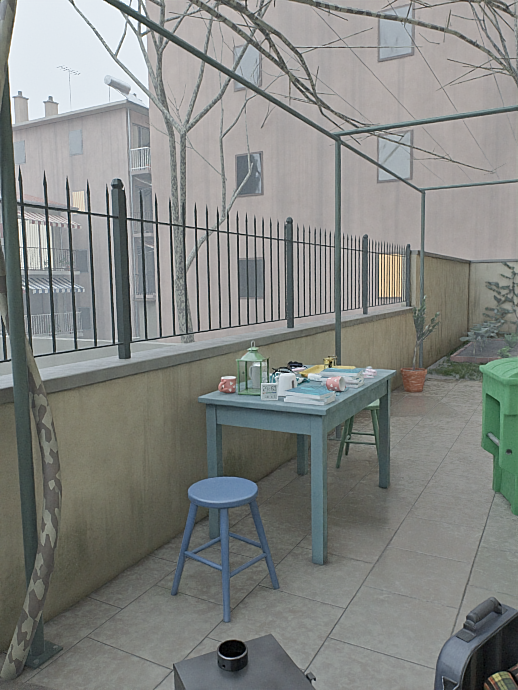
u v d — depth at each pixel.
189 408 2.962
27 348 1.927
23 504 1.906
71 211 2.315
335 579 2.453
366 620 2.153
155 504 2.738
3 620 1.998
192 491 2.300
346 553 2.687
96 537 2.391
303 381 3.125
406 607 2.234
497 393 3.143
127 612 2.232
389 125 4.183
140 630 2.114
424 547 2.734
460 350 9.538
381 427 3.503
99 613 2.228
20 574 2.055
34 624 1.856
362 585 2.401
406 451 4.278
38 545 1.877
